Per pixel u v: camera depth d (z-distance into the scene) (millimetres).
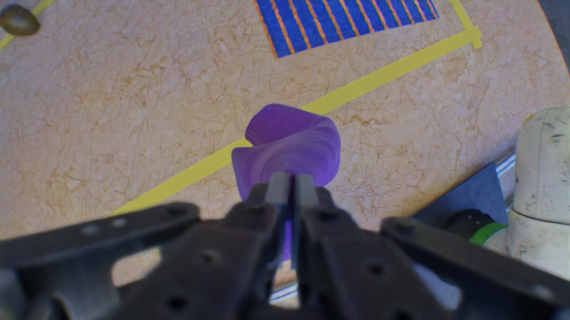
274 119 295
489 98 410
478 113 411
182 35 403
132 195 414
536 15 402
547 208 186
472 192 391
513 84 409
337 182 415
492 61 407
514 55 406
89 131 408
